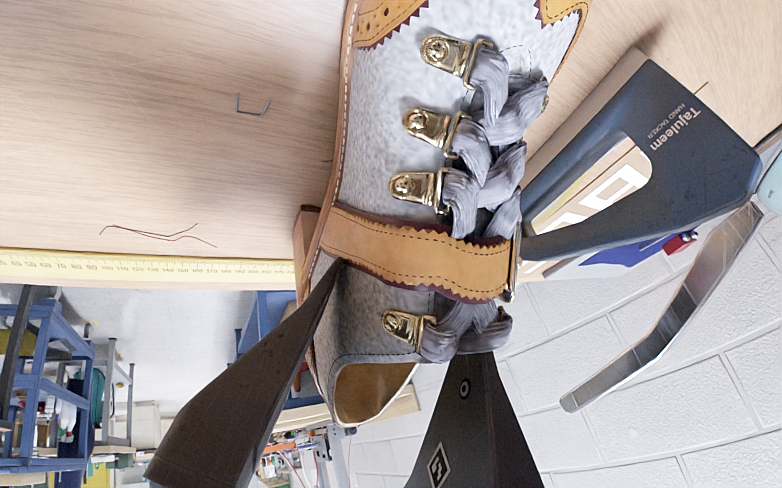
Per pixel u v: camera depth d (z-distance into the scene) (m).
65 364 1.636
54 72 0.082
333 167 0.139
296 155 0.150
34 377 0.914
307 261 0.157
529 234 0.215
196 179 0.144
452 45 0.076
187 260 0.191
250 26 0.096
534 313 0.963
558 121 0.178
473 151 0.082
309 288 0.156
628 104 0.143
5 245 0.132
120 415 4.735
